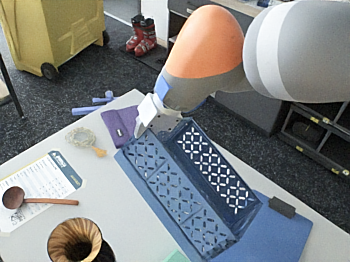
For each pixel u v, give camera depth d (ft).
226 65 1.598
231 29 1.512
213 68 1.603
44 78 8.420
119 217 2.836
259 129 7.292
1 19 7.404
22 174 3.101
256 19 1.202
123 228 2.755
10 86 6.481
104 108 3.971
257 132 7.331
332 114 5.956
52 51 7.547
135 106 3.950
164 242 2.684
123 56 9.509
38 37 7.384
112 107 3.995
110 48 9.847
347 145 6.655
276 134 7.325
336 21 0.961
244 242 2.716
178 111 1.936
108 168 3.255
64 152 3.373
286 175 6.400
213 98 7.902
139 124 1.999
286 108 6.847
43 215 2.776
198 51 1.560
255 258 2.605
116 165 3.293
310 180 6.333
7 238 2.567
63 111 7.429
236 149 6.871
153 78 8.701
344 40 0.954
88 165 3.264
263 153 6.833
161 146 2.071
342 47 0.959
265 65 1.148
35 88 8.055
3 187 2.959
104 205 2.918
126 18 11.686
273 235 2.781
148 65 9.063
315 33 0.973
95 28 8.905
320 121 5.909
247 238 2.747
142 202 2.977
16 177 3.065
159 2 9.203
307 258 2.628
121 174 3.209
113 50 9.758
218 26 1.490
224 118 7.624
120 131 3.558
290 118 6.718
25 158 3.264
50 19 7.018
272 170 6.481
